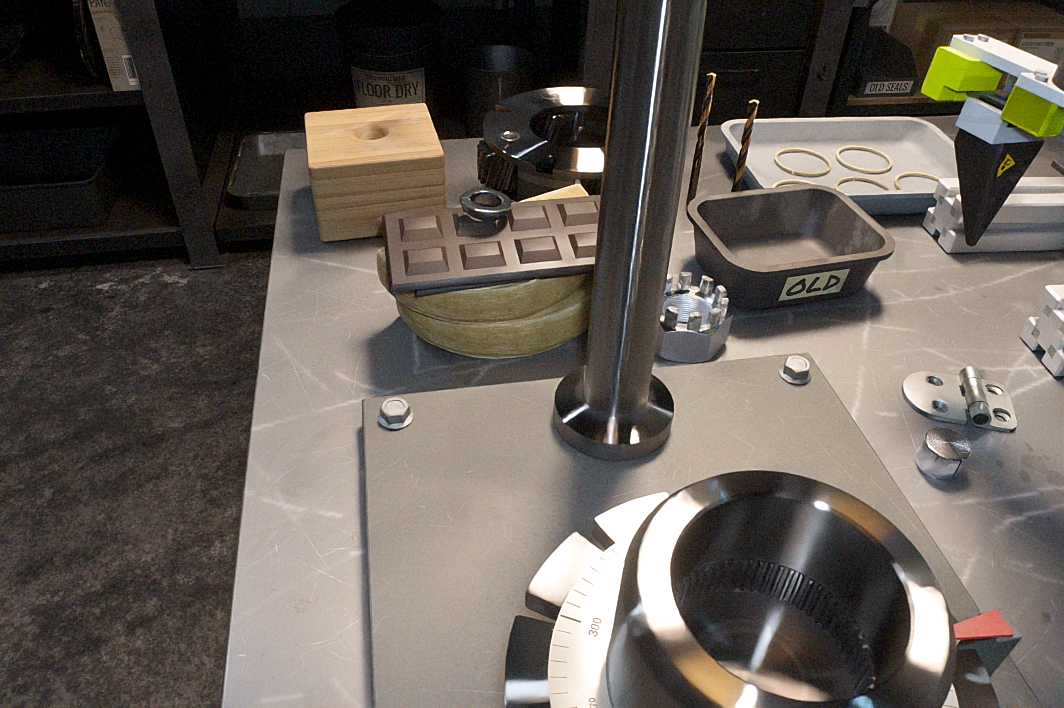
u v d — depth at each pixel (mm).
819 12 2730
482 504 361
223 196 2171
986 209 401
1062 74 329
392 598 323
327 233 547
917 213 603
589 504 363
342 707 304
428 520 354
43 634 1280
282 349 465
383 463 379
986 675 256
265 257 2135
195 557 1407
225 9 2645
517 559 339
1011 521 381
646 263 327
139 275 2059
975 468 407
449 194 608
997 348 483
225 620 1314
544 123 607
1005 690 298
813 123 673
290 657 319
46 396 1706
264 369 451
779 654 260
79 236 2003
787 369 429
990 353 479
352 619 333
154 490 1519
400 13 2272
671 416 391
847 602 253
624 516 303
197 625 1305
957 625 264
